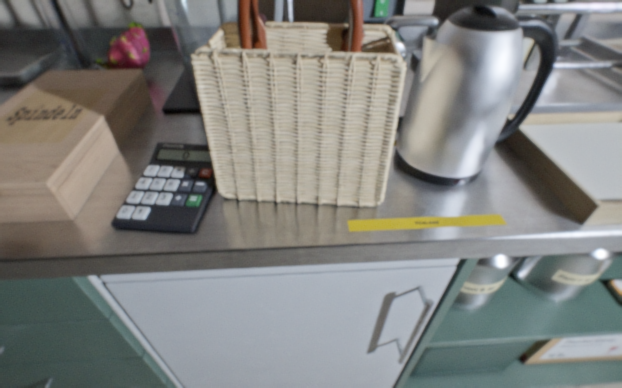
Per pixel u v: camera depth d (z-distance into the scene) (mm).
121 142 527
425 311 513
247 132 364
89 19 813
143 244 379
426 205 430
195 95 644
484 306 779
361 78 313
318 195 419
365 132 351
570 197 421
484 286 705
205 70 320
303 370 768
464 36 355
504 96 376
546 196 444
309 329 624
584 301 790
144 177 448
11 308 472
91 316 501
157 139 544
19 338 535
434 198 440
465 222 407
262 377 782
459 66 363
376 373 812
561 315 763
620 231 398
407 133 454
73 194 408
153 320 563
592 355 1001
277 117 347
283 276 496
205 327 592
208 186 436
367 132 351
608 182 436
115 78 576
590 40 674
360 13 283
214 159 391
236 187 421
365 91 321
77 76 582
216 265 391
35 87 547
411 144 451
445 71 374
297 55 301
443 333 729
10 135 436
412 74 703
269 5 816
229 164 397
